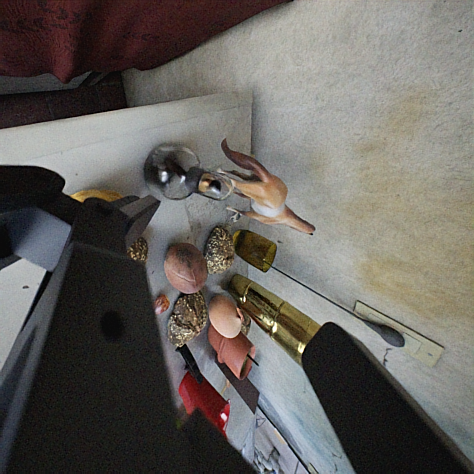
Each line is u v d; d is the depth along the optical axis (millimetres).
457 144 274
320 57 367
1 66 406
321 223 457
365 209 381
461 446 371
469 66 249
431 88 277
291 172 479
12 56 357
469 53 246
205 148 327
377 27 300
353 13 316
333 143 391
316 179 437
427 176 305
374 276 403
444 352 350
